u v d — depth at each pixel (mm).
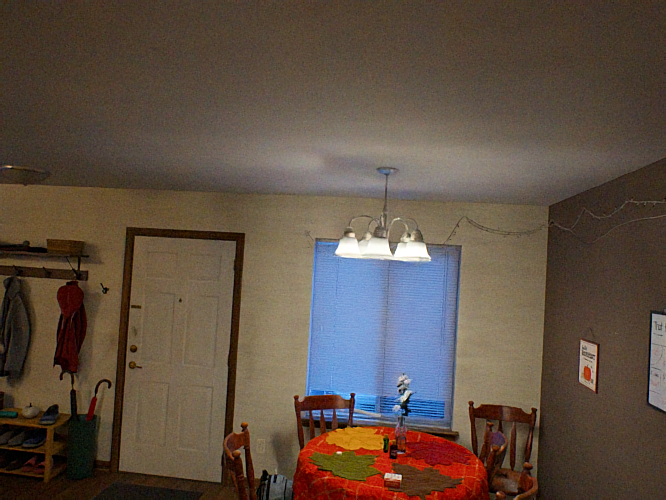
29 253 4123
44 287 4376
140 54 1423
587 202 3109
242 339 4145
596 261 2922
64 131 2387
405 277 4047
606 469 2635
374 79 1513
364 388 4058
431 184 3258
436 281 4024
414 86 1551
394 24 1166
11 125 2326
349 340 4088
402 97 1656
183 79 1604
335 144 2344
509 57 1305
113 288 4298
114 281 4300
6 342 4236
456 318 4029
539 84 1474
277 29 1225
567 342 3328
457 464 2889
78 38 1338
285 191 3951
